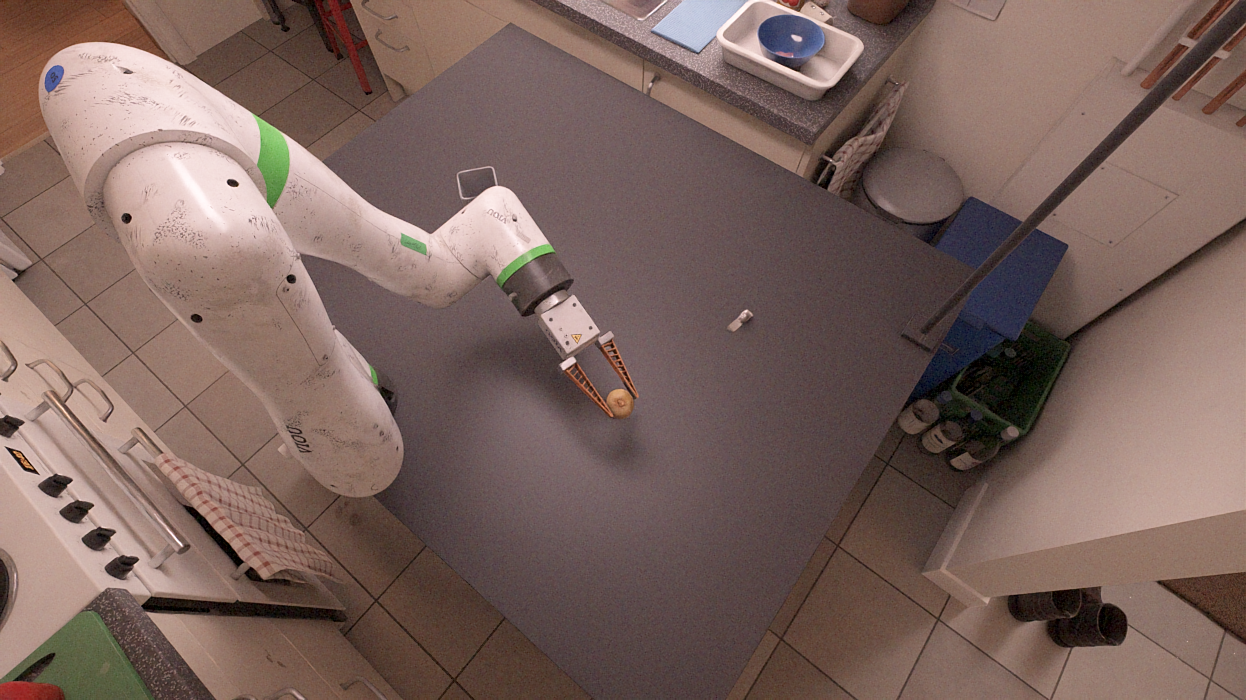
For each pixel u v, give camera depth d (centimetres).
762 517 93.2
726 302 111.3
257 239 41.7
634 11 139.9
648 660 84.1
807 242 117.6
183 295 40.9
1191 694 154.7
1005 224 153.5
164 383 196.2
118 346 202.6
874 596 165.7
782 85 126.8
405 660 158.8
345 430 64.1
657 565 89.9
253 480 181.3
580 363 105.6
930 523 174.8
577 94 137.2
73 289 213.3
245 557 119.1
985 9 138.0
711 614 86.8
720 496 94.7
